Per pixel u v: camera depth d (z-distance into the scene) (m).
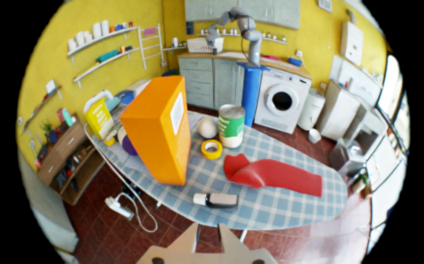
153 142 0.196
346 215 0.626
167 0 1.416
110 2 0.640
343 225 0.555
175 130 0.236
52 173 0.459
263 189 0.299
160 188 0.306
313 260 0.428
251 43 0.824
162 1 1.442
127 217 0.868
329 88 1.346
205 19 1.401
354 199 0.714
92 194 0.957
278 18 0.976
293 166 0.336
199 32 1.782
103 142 0.427
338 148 1.117
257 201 0.276
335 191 0.243
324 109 1.508
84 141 1.188
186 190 0.306
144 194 1.094
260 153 0.386
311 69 1.407
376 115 0.773
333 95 1.218
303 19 0.957
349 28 0.463
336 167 1.074
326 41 0.973
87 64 0.928
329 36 0.884
